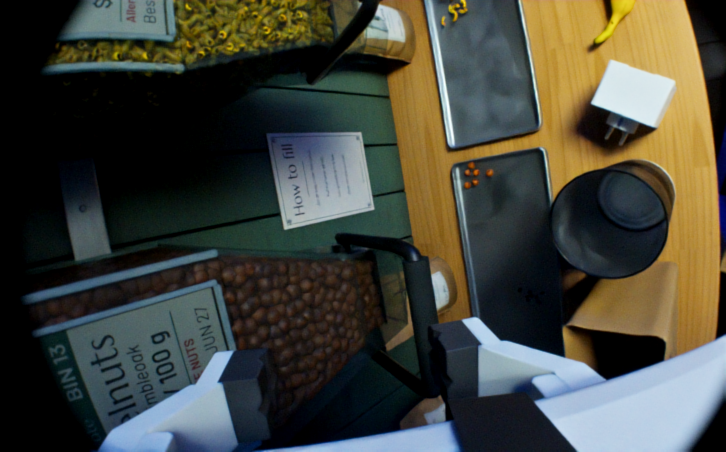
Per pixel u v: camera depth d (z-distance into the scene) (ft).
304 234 1.756
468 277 2.038
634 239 1.271
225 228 1.474
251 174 1.570
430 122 2.083
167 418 0.187
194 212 1.384
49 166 1.011
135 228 1.221
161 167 1.297
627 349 1.482
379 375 2.077
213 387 0.224
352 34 0.715
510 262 1.864
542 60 1.544
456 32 1.824
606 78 1.172
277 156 1.655
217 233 1.448
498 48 1.676
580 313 1.039
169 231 1.310
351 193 1.973
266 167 1.625
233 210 1.503
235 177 1.516
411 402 2.273
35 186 0.974
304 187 1.754
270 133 1.633
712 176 1.152
